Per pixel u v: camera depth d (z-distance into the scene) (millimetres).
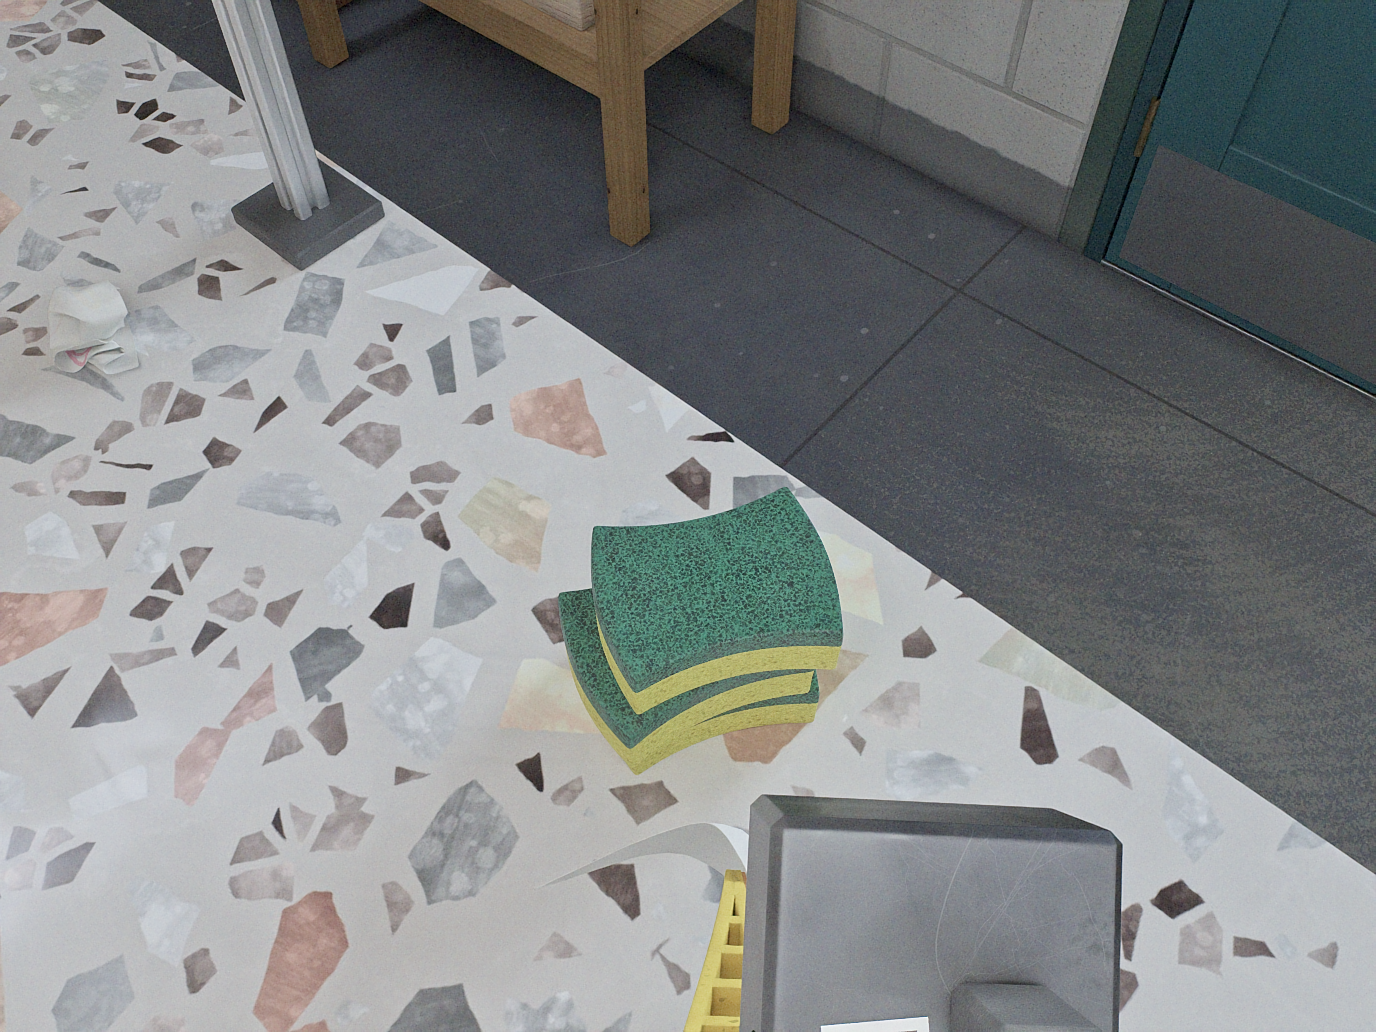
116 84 791
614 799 515
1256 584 1580
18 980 476
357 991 472
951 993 146
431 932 485
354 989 473
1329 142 1570
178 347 662
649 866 499
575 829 508
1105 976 148
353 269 694
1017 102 1823
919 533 1630
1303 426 1725
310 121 2126
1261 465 1687
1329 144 1572
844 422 1737
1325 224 1627
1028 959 148
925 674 547
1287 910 486
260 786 520
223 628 563
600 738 531
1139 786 516
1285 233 1672
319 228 696
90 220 719
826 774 520
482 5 1810
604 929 485
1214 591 1575
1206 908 487
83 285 689
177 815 513
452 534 592
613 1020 466
